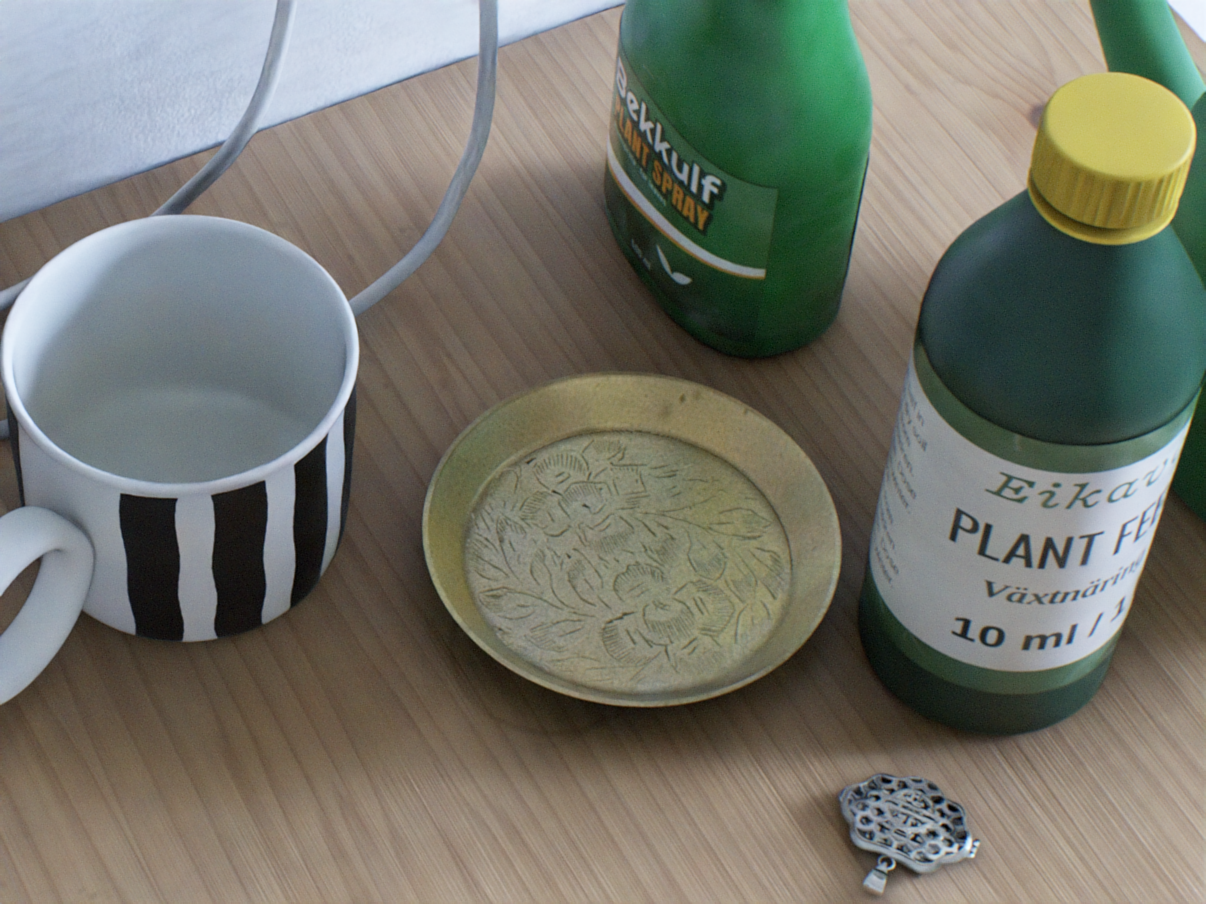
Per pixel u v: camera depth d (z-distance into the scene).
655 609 0.852
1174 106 0.702
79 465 0.800
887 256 0.930
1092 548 0.763
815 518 0.860
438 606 0.858
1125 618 0.811
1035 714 0.816
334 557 0.870
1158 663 0.839
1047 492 0.746
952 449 0.754
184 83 0.947
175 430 0.892
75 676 0.848
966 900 0.797
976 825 0.810
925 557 0.786
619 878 0.804
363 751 0.831
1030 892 0.798
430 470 0.887
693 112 0.854
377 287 0.914
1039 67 0.976
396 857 0.810
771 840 0.810
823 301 0.894
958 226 0.937
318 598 0.861
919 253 0.931
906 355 0.907
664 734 0.831
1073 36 0.984
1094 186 0.694
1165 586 0.854
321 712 0.839
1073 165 0.694
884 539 0.805
